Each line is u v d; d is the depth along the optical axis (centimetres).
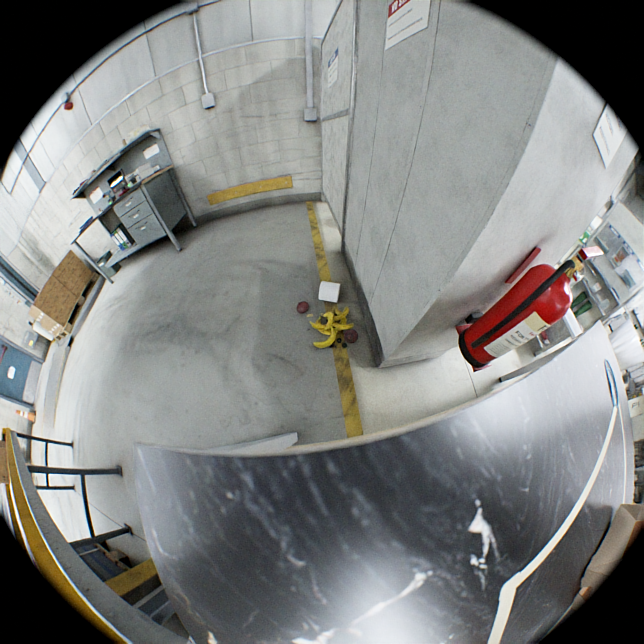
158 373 88.1
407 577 5.3
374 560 6.5
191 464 9.4
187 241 159.3
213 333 101.6
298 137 114.1
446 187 24.3
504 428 10.3
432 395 85.0
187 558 5.1
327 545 7.3
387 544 7.1
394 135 30.6
